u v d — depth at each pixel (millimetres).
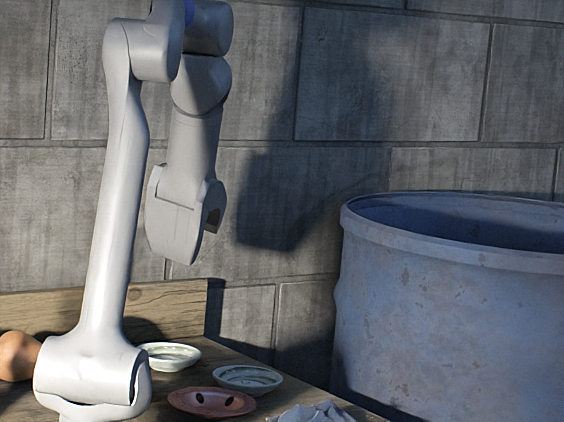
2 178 1849
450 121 2376
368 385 1917
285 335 2222
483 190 2461
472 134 2417
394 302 1868
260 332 2188
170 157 1684
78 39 1885
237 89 2073
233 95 2070
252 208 2132
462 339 1801
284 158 2155
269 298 2188
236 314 2150
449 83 2358
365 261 1923
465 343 1799
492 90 2429
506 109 2461
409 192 2256
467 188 2434
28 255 1896
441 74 2342
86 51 1897
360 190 2270
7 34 1817
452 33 2341
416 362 1846
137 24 1398
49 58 1867
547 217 2293
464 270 1794
